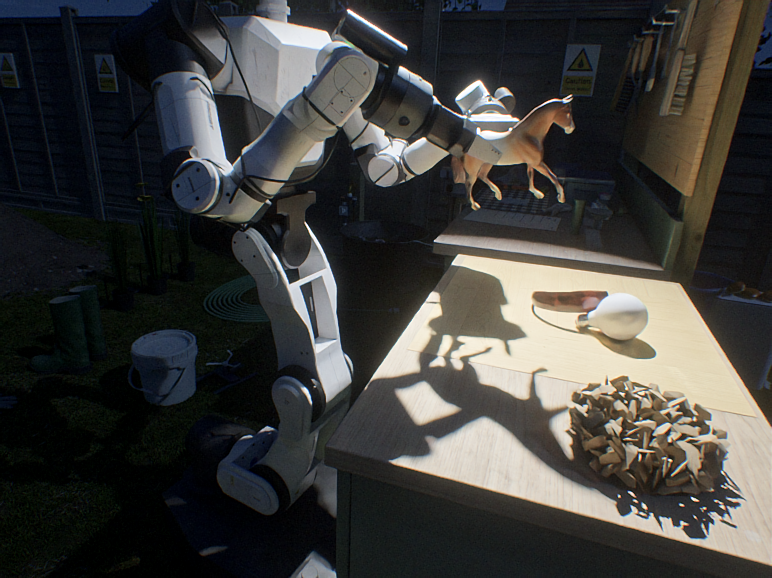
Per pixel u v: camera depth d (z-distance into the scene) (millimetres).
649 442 562
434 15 3341
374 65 665
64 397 2139
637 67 2007
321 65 682
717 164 1176
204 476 1413
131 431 1944
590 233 1547
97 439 1892
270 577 1195
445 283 1082
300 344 1097
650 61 1994
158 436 1916
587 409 612
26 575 1361
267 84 865
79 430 1934
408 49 3505
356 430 597
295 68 901
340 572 646
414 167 1198
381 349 2634
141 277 3266
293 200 1036
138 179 4673
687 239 1249
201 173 694
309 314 1152
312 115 657
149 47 754
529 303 990
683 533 470
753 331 2316
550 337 850
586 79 3191
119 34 785
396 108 692
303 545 1283
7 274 3220
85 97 4543
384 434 592
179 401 2121
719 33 1101
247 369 2408
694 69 1270
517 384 707
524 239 1451
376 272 3273
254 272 1052
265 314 2976
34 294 3159
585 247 1394
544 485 523
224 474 1318
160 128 751
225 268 3757
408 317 3009
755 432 622
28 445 1843
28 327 2726
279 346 1133
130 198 4783
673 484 503
